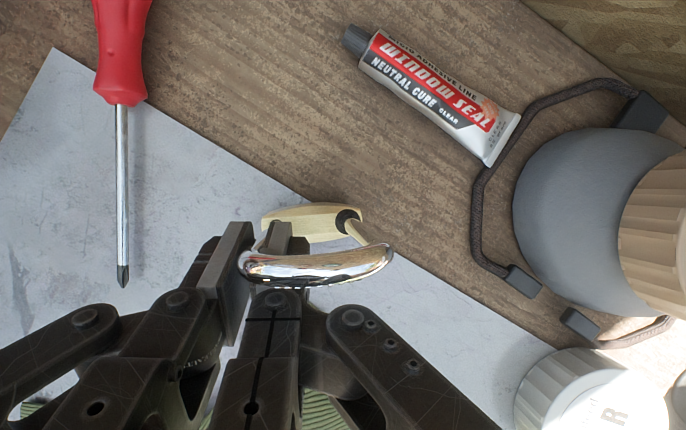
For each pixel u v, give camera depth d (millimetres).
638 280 175
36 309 215
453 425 62
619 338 256
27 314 214
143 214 214
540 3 221
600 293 209
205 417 214
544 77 232
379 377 70
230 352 228
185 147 213
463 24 224
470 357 244
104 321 82
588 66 234
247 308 226
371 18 218
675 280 156
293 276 81
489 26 225
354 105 223
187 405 86
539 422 224
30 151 205
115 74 184
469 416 64
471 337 243
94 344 79
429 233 236
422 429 62
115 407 59
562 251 208
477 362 245
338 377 84
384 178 229
